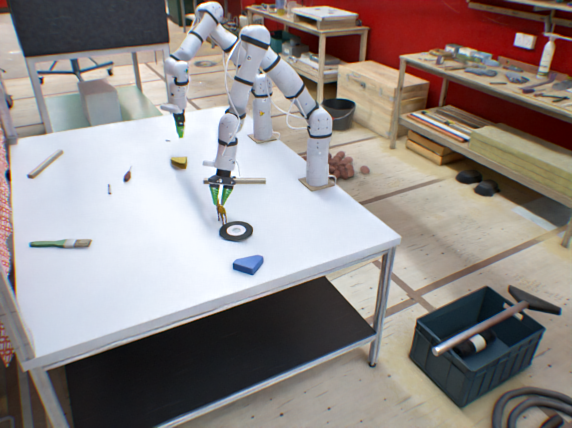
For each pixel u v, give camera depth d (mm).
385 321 2343
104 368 1782
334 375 2056
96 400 1661
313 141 1921
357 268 2697
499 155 3218
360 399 1953
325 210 1881
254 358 1841
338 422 1860
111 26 3326
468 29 3859
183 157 2210
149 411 1629
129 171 2096
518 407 1894
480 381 1892
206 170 2162
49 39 3170
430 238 2973
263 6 5762
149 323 1350
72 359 1290
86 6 3194
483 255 2829
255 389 1756
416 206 3309
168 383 1731
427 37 4265
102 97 3777
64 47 3238
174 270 1540
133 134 2508
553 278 2654
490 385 1956
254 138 2467
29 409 1874
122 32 3383
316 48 5883
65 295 1426
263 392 1974
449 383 1941
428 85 4285
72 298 1416
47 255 1594
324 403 1934
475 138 3357
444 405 1934
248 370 1791
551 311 2029
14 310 1129
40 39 3145
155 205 1888
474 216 3210
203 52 7073
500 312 2029
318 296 2155
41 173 2106
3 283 1084
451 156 3885
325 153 1964
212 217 1820
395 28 4591
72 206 1869
